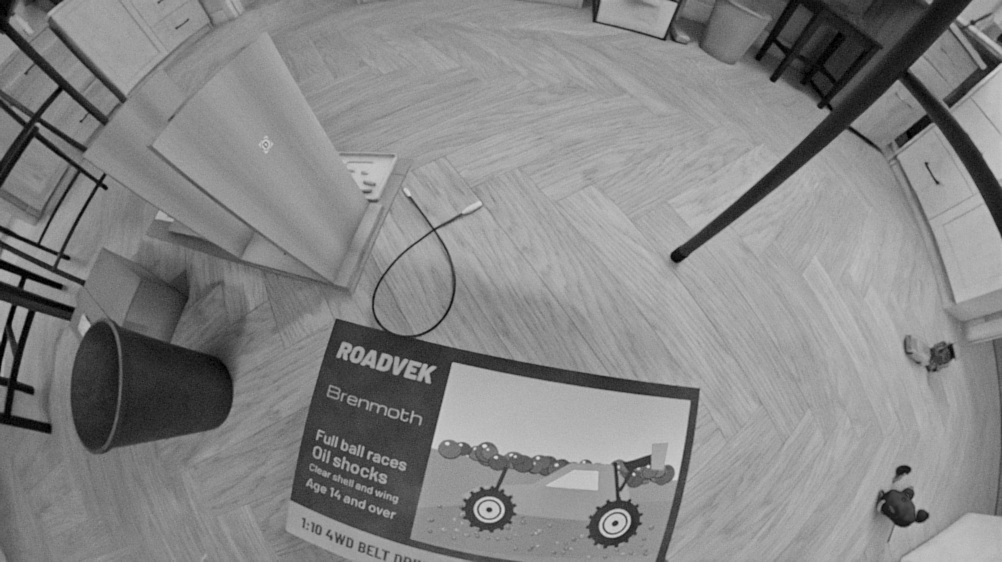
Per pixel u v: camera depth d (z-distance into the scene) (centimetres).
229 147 21.5
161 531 29.5
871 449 33.3
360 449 28.2
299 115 29.3
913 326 43.0
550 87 69.2
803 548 28.1
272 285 49.9
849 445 34.9
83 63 57.5
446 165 58.8
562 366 44.8
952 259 39.8
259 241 51.1
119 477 32.3
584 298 48.6
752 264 50.7
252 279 50.4
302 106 29.1
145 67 95.8
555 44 79.3
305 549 33.1
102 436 19.9
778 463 36.3
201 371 36.2
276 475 37.7
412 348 32.2
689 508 35.3
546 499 26.3
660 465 27.0
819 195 59.1
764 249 52.1
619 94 69.0
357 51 80.8
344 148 61.9
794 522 31.0
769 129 68.4
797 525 30.6
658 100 69.0
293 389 43.2
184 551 28.8
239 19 125.3
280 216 31.8
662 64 77.7
